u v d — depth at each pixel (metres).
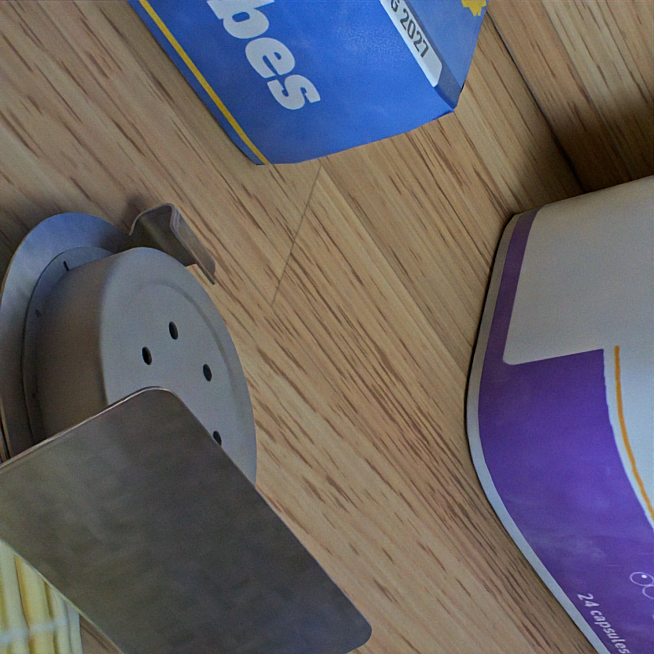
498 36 0.436
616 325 0.369
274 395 0.313
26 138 0.260
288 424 0.316
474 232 0.404
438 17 0.292
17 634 0.227
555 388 0.369
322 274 0.336
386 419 0.351
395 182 0.371
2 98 0.257
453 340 0.385
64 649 0.235
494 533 0.390
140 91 0.289
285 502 0.311
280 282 0.321
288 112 0.301
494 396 0.379
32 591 0.231
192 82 0.301
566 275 0.390
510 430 0.374
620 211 0.394
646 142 0.452
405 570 0.349
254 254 0.314
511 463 0.377
